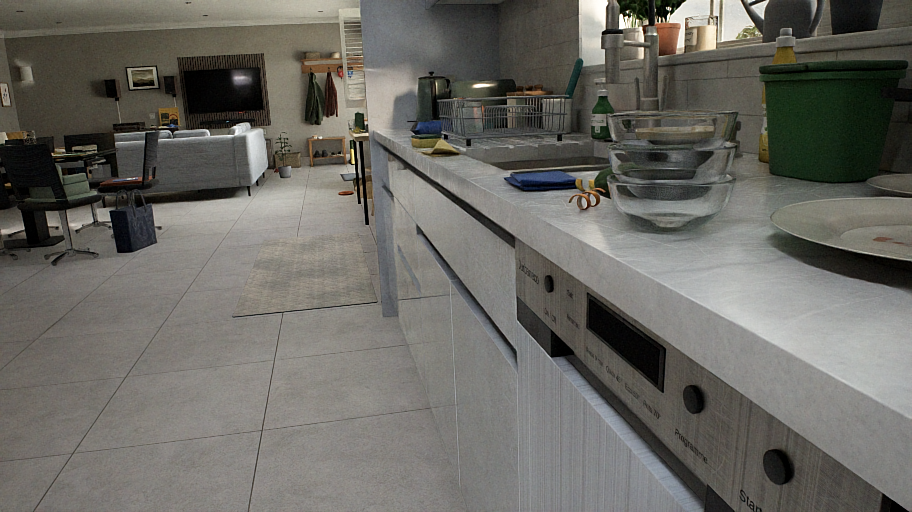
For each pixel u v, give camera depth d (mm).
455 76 2899
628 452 553
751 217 634
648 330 497
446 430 1634
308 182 8551
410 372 2465
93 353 2780
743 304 382
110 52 9912
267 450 1942
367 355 2648
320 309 3264
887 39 895
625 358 540
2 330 3127
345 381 2409
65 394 2373
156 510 1657
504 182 961
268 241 4924
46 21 8798
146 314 3296
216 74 10240
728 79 1286
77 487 1766
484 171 1111
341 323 3044
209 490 1742
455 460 1534
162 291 3707
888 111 811
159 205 7140
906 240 491
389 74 2836
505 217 810
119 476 1819
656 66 1453
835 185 814
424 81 2627
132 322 3178
